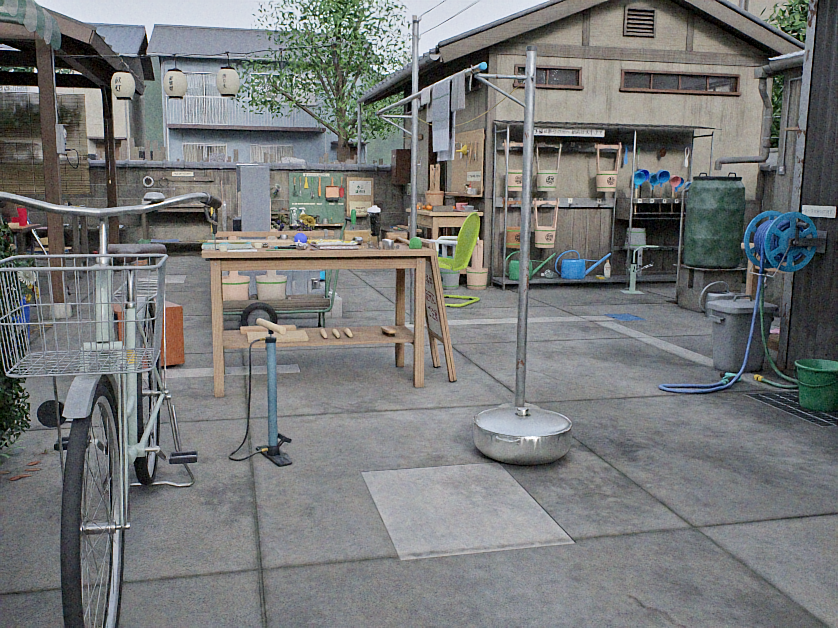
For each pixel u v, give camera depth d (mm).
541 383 4484
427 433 3569
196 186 11848
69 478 1530
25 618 2035
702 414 3911
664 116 8843
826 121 4350
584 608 2111
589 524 2633
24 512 2680
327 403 4034
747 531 2592
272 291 5779
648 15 9258
